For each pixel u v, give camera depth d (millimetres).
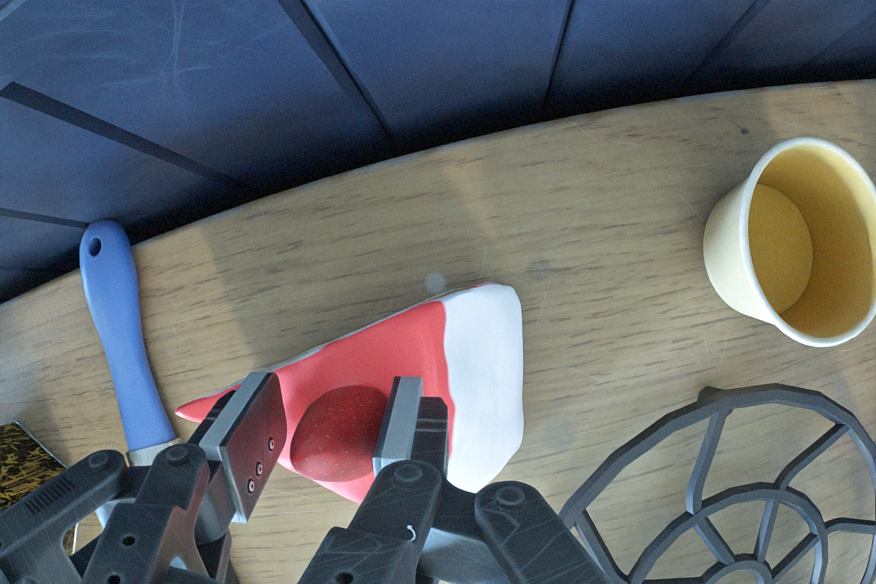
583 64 186
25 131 111
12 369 230
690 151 202
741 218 150
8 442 208
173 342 220
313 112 177
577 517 188
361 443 124
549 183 207
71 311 225
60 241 214
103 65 101
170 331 220
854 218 161
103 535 70
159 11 91
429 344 149
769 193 194
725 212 176
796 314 186
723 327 202
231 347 218
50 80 95
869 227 154
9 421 231
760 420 201
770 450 201
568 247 207
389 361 146
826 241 183
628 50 177
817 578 180
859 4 135
